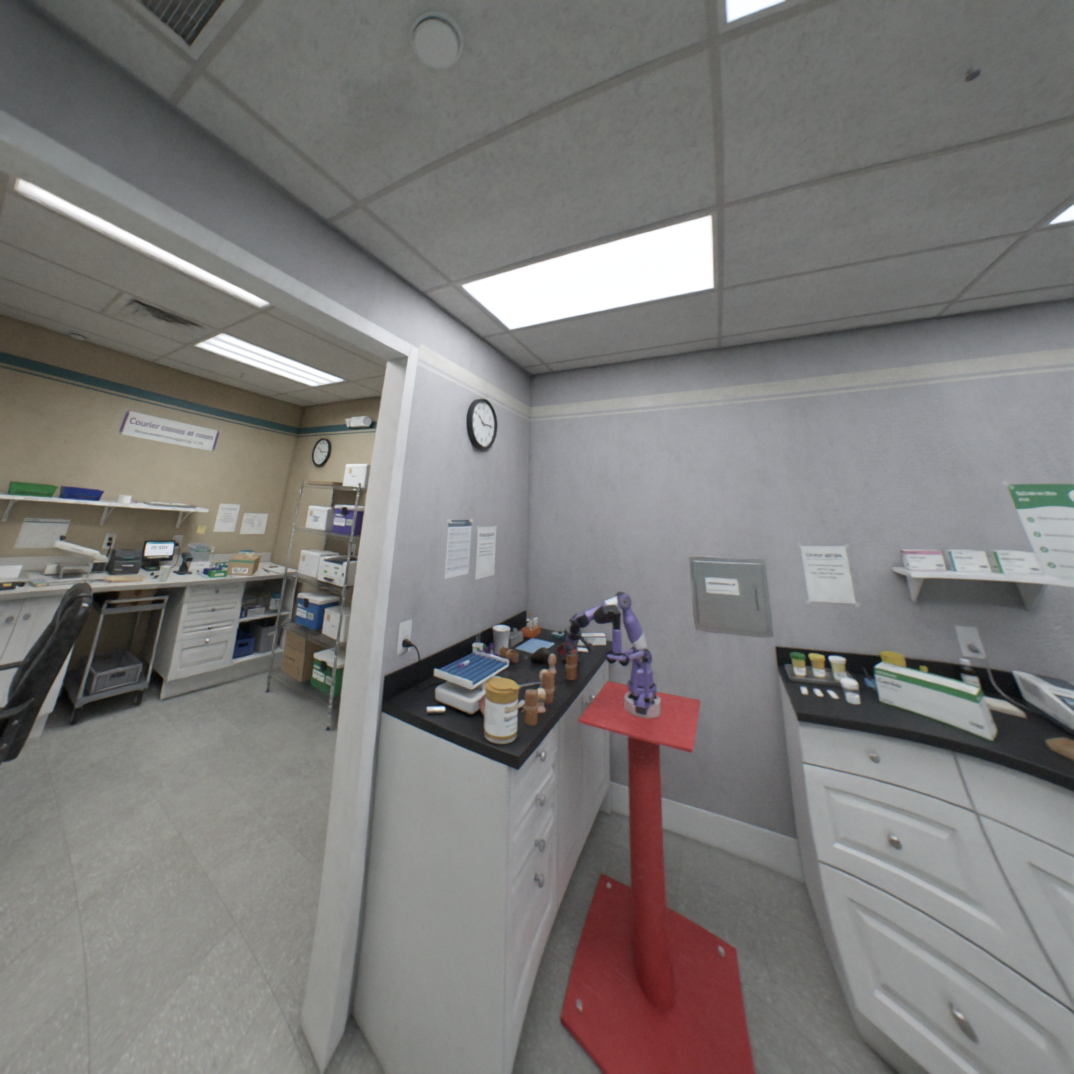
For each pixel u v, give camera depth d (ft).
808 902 4.274
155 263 5.665
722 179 3.828
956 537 5.023
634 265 5.377
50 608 6.517
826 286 5.511
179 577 9.004
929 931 3.196
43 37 2.368
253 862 4.462
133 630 8.788
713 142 3.437
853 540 5.705
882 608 5.201
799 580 5.896
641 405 8.366
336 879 3.478
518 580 7.880
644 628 6.799
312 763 6.626
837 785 3.759
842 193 3.820
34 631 6.254
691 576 6.723
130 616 8.948
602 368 9.154
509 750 3.504
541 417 9.515
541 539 8.414
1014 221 3.832
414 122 3.422
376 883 3.540
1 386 7.480
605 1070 3.017
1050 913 3.006
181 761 6.102
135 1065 3.061
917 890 3.276
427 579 5.464
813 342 7.038
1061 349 5.043
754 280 5.520
